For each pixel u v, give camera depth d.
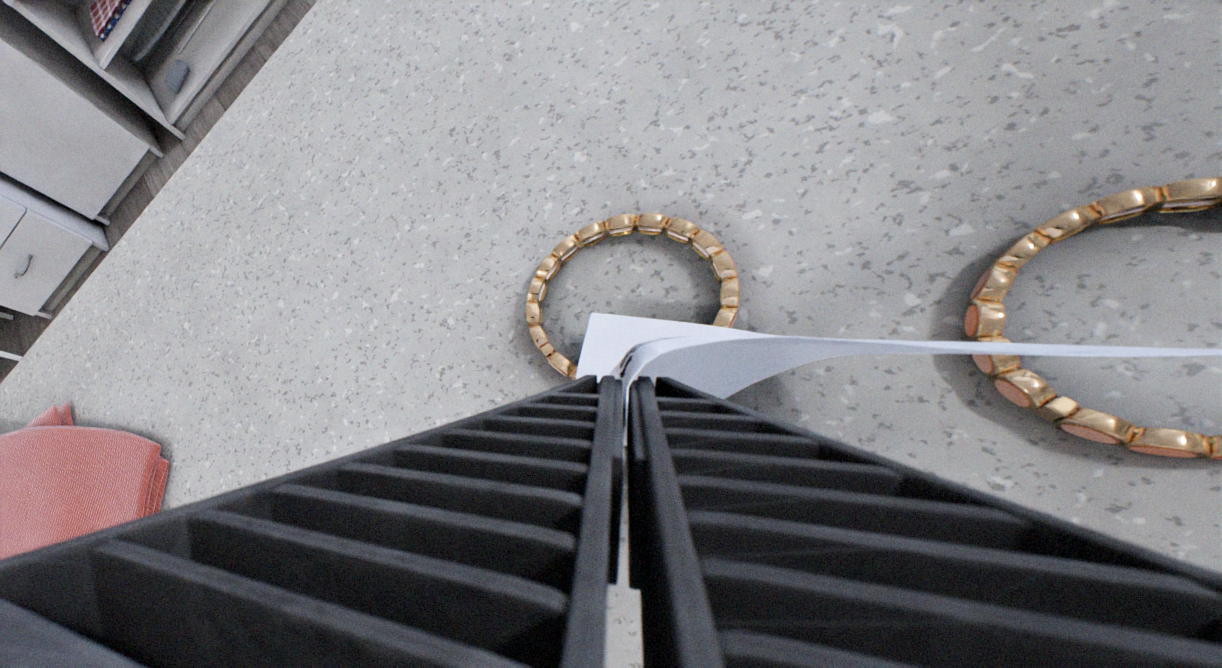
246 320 0.314
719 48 0.196
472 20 0.261
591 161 0.215
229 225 0.339
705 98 0.196
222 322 0.326
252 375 0.303
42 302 2.117
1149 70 0.137
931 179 0.157
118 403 0.374
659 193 0.199
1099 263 0.136
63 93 1.645
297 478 0.054
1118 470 0.129
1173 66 0.135
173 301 0.359
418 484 0.051
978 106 0.154
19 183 1.861
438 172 0.256
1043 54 0.149
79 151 1.806
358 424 0.256
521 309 0.221
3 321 2.495
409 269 0.256
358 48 0.302
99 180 1.916
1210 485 0.121
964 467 0.143
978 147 0.153
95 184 1.922
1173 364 0.127
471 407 0.225
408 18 0.285
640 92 0.209
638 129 0.207
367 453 0.059
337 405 0.265
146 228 0.394
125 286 0.396
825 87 0.176
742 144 0.186
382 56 0.291
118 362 0.383
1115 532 0.128
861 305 0.161
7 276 1.960
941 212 0.155
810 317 0.167
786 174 0.177
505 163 0.237
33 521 0.380
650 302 0.194
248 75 1.756
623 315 0.198
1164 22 0.137
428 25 0.276
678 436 0.059
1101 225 0.137
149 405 0.353
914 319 0.154
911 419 0.150
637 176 0.204
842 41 0.175
